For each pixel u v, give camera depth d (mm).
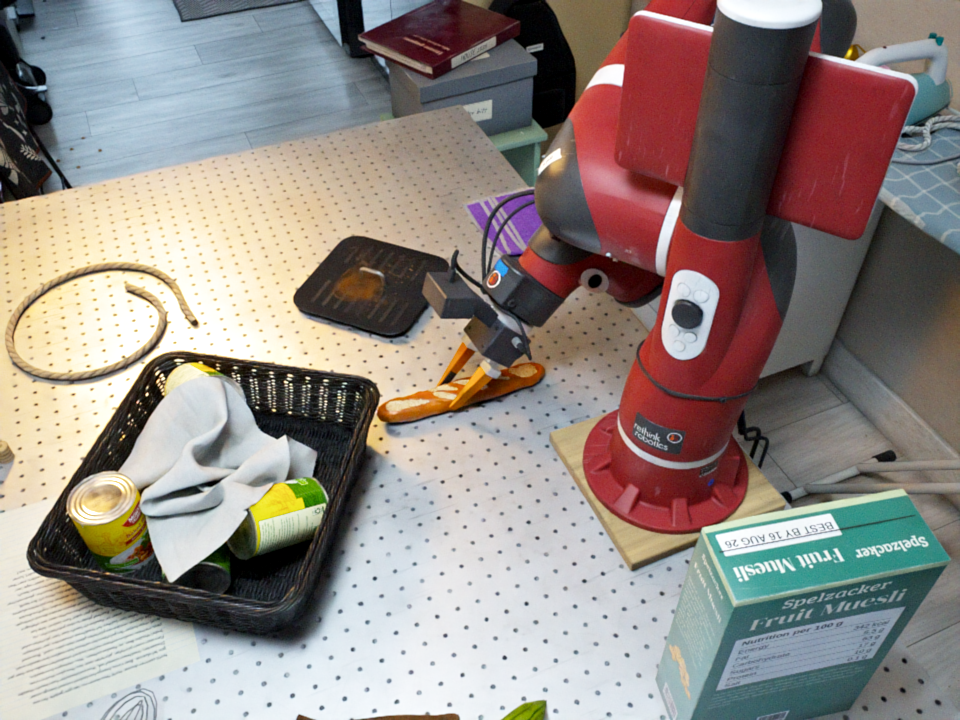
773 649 783
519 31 2225
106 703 940
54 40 3695
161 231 1531
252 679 958
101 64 3541
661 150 870
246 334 1346
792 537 743
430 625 1003
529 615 1011
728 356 936
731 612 712
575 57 2697
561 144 1002
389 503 1122
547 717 928
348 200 1597
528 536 1086
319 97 3344
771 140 763
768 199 824
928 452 2028
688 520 1064
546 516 1114
